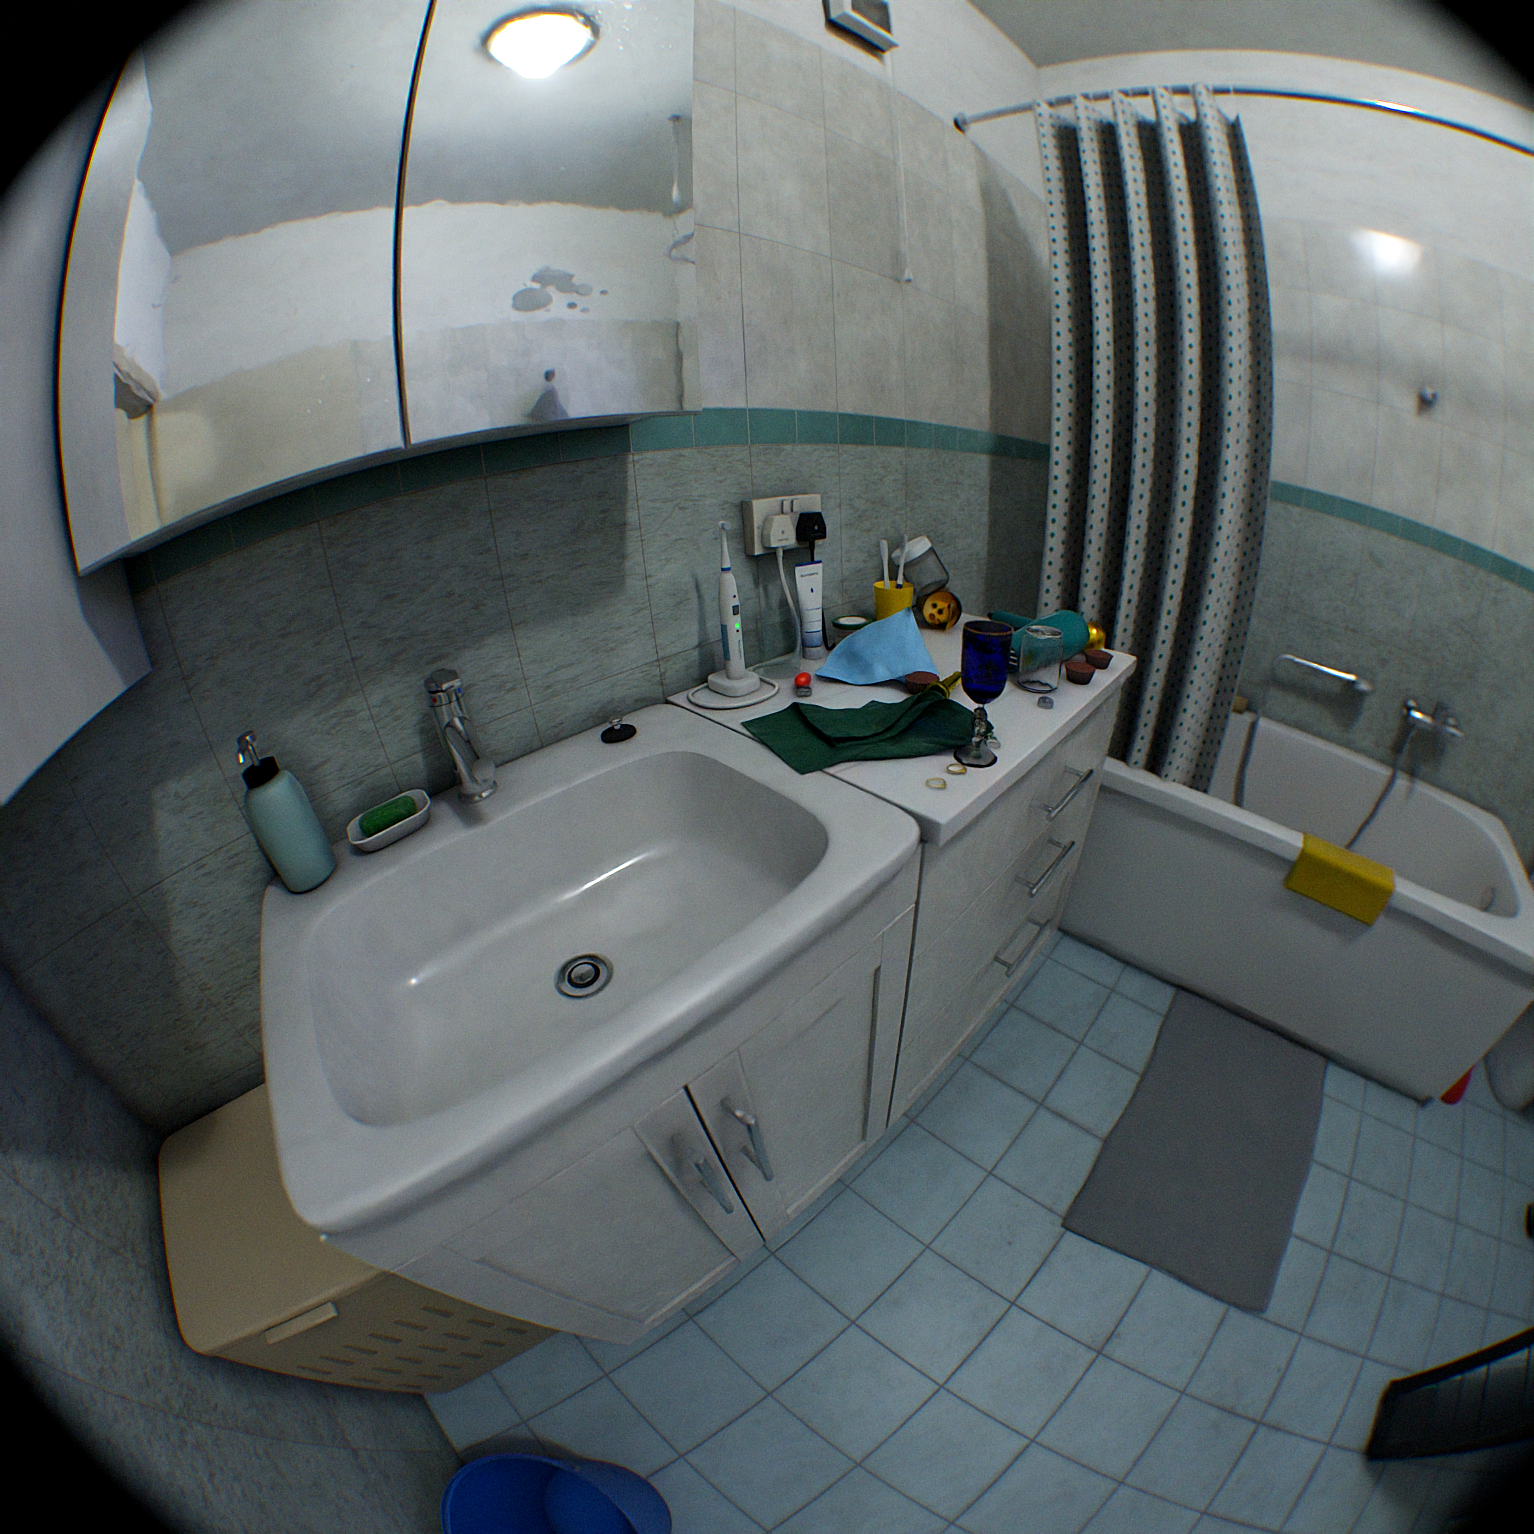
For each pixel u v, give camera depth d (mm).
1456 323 431
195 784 366
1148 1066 1042
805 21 365
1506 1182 381
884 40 429
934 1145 967
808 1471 409
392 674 522
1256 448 772
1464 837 869
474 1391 451
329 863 459
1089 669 815
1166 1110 937
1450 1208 440
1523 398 377
